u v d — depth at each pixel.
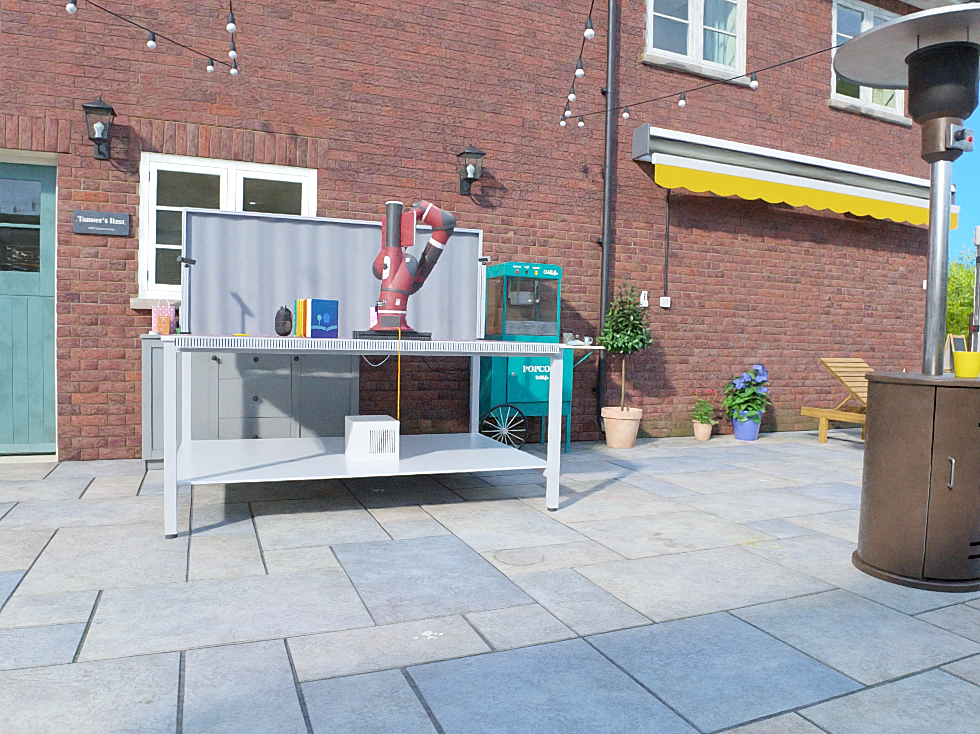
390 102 5.172
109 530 2.976
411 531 3.132
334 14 4.971
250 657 1.866
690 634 2.090
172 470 2.884
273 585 2.409
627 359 6.125
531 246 5.701
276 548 2.822
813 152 6.874
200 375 4.344
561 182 5.772
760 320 6.707
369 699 1.672
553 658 1.919
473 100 5.433
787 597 2.406
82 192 4.410
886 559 2.588
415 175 5.281
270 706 1.621
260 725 1.538
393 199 5.224
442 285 4.616
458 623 2.140
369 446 3.546
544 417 5.730
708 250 6.411
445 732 1.541
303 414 4.610
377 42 5.107
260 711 1.597
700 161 5.938
